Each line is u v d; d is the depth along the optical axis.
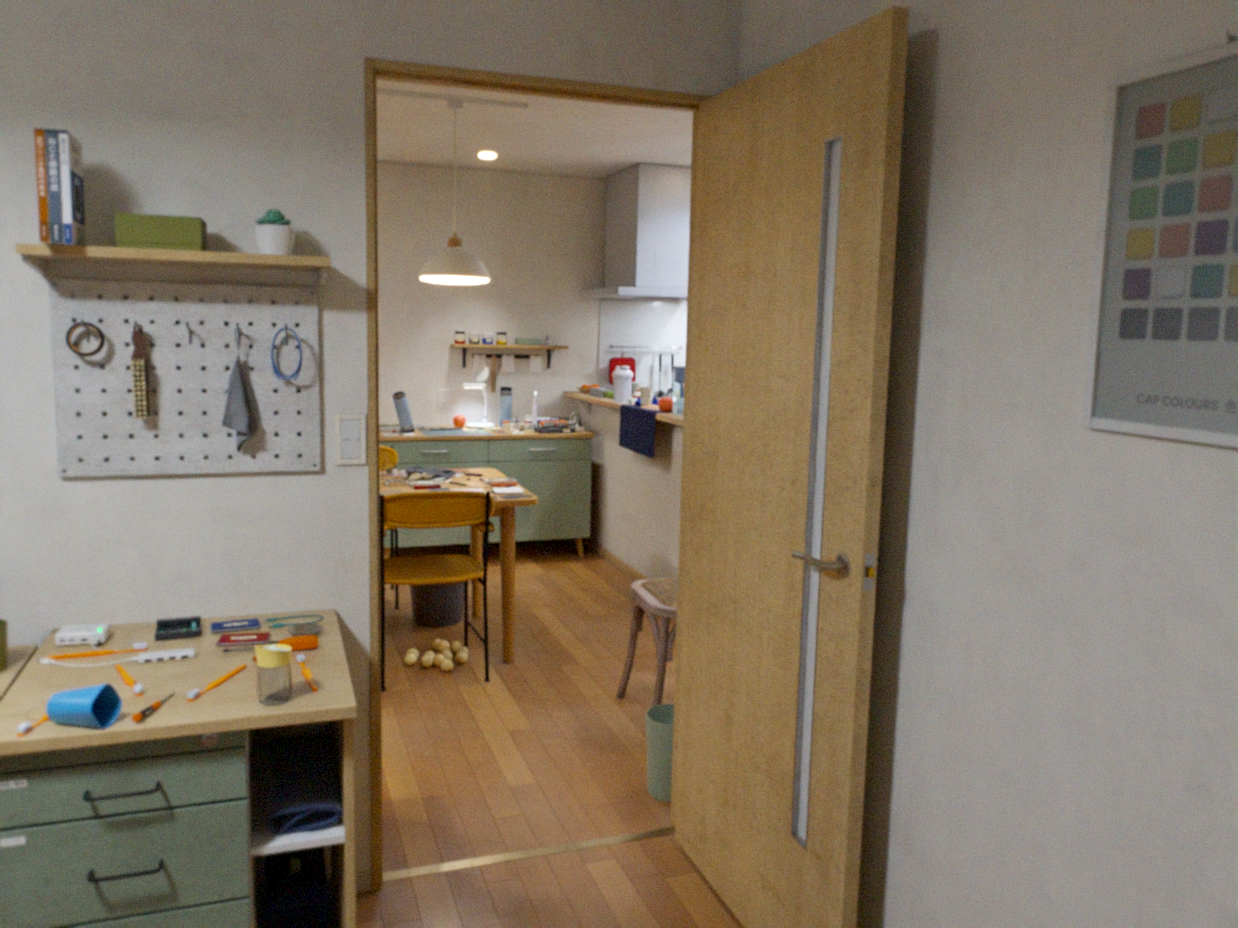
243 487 2.261
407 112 4.588
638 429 5.206
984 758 1.706
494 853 2.672
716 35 2.503
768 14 2.380
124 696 1.787
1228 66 1.235
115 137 2.086
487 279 4.341
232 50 2.139
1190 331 1.296
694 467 2.570
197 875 1.752
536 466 5.924
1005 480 1.643
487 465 5.822
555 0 2.356
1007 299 1.629
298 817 1.861
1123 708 1.423
